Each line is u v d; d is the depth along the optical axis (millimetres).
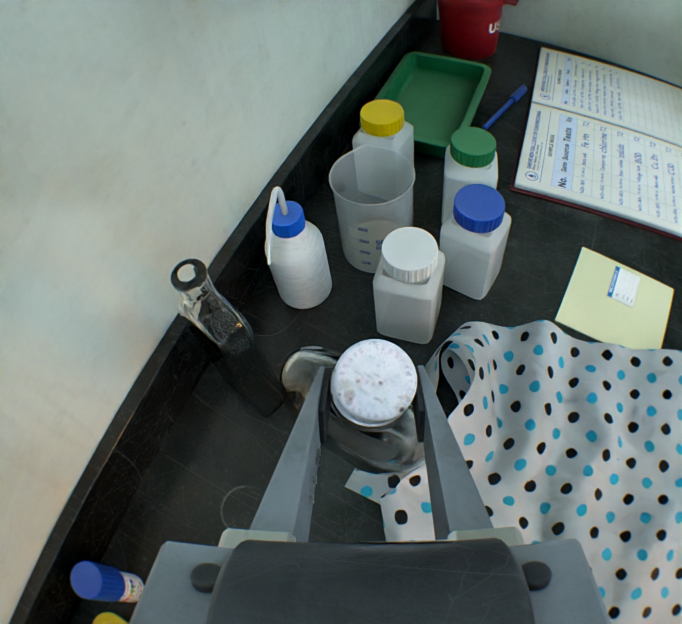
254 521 113
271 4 472
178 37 375
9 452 335
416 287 480
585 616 65
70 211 340
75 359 390
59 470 398
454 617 51
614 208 618
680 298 549
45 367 358
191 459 511
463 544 66
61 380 379
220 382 556
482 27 777
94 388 422
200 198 490
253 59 484
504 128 733
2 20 221
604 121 718
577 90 762
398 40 784
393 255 470
